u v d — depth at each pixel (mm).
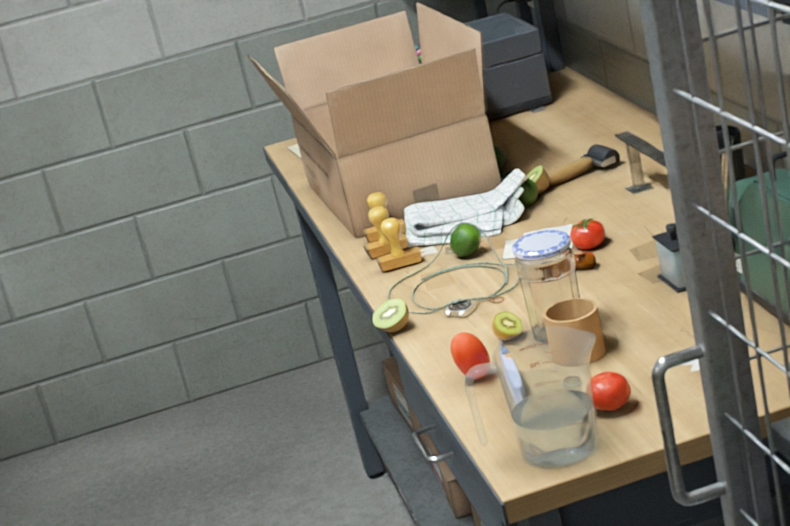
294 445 3972
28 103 3979
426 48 3039
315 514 3616
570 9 3380
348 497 3657
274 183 4219
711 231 1255
